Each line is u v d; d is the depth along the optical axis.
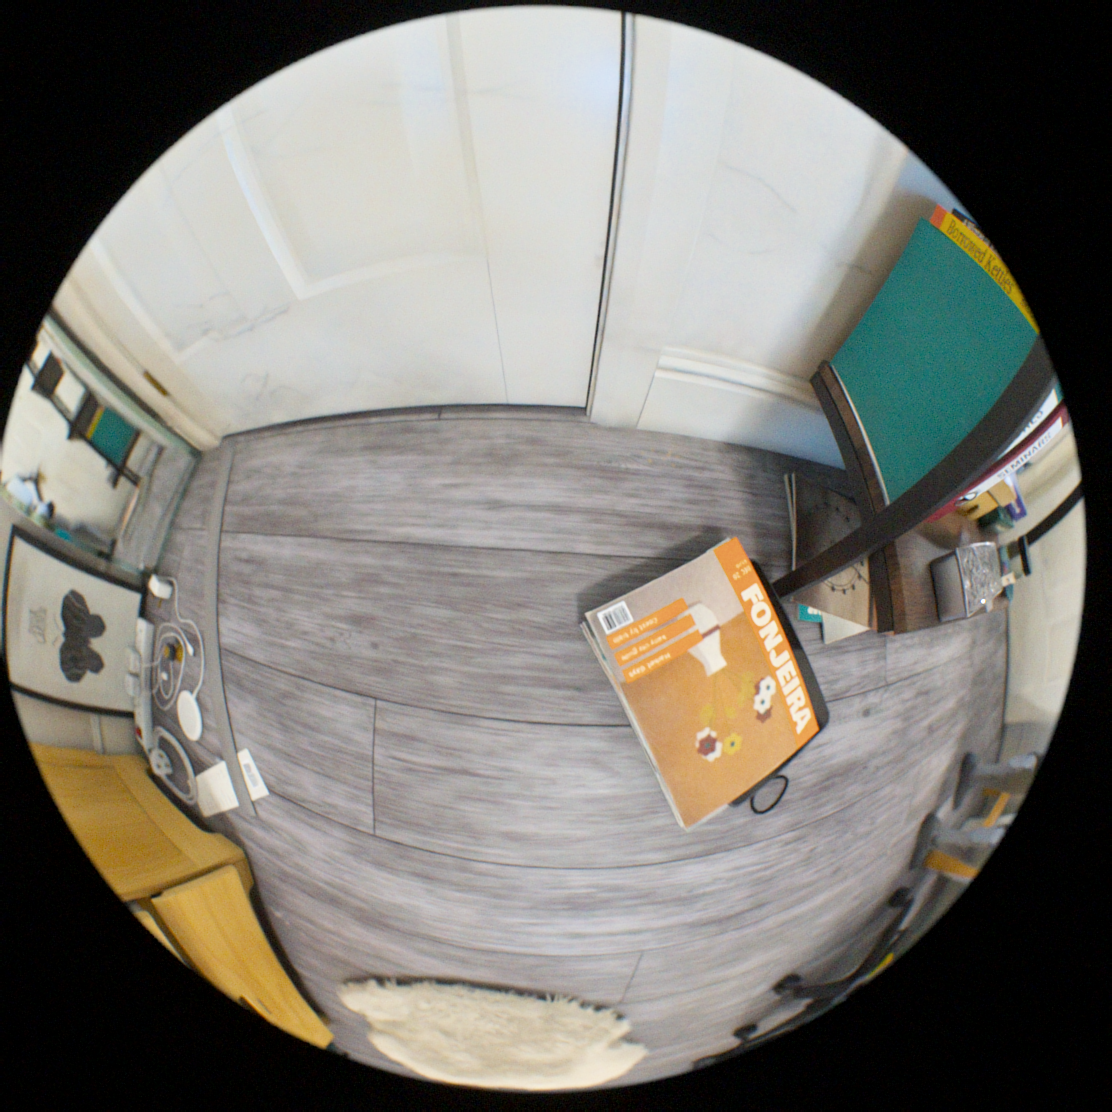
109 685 0.219
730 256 0.185
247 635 0.355
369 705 0.331
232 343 0.265
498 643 0.354
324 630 0.359
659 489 0.408
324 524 0.404
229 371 0.312
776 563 0.373
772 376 0.301
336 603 0.370
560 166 0.135
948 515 0.178
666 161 0.108
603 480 0.413
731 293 0.224
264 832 0.254
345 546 0.393
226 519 0.416
